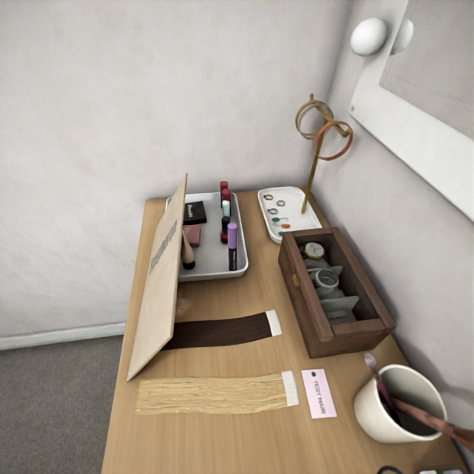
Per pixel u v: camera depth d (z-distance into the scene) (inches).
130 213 28.03
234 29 17.76
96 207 26.88
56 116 20.23
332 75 20.66
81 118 20.56
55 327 43.08
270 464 12.25
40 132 20.93
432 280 13.31
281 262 19.76
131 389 14.48
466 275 11.51
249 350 15.92
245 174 26.36
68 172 23.70
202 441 12.86
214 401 14.01
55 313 40.08
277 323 17.06
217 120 22.07
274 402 13.95
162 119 21.42
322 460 12.34
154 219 24.34
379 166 16.42
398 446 12.68
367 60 14.82
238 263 20.39
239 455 12.48
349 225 20.66
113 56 17.98
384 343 16.14
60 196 25.39
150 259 20.60
